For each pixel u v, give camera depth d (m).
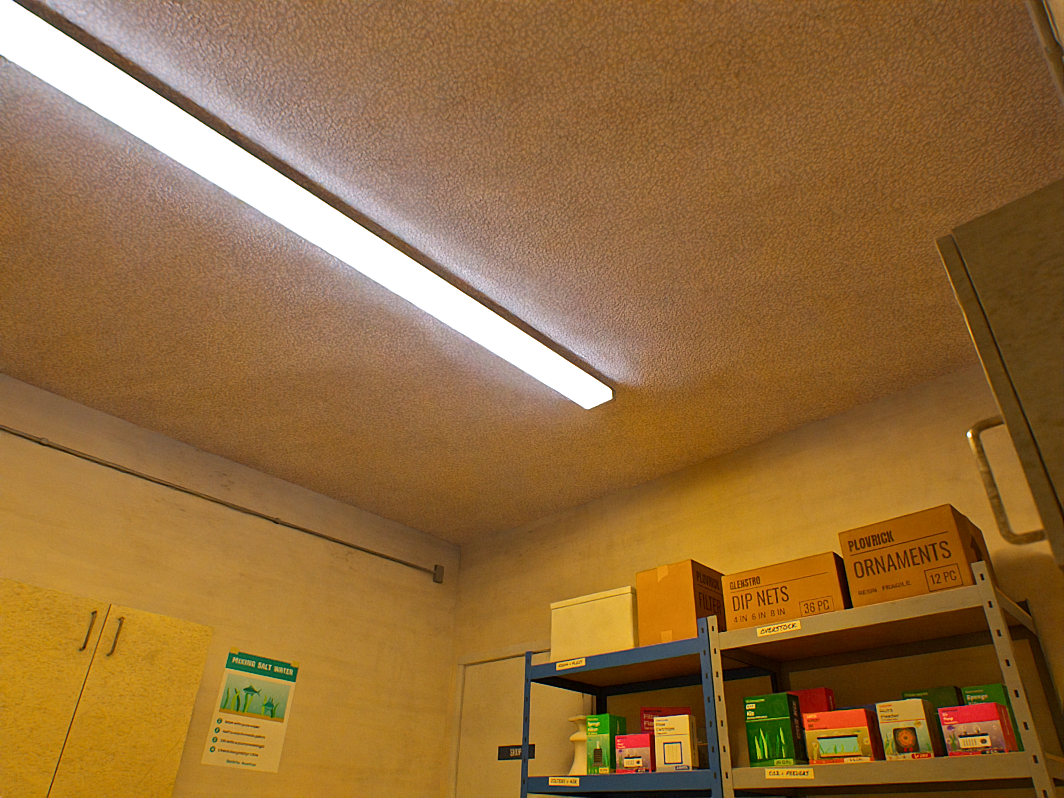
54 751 2.206
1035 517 2.245
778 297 2.308
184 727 2.515
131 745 2.372
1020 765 1.628
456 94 1.707
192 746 2.880
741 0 1.487
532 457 3.338
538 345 2.515
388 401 2.945
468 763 3.590
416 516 4.007
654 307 2.373
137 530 3.032
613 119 1.754
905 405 2.719
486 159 1.872
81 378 2.865
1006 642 1.752
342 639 3.566
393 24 1.559
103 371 2.815
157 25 1.568
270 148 1.858
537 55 1.614
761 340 2.508
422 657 3.881
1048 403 0.642
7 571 2.627
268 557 3.434
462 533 4.210
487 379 2.780
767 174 1.882
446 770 3.678
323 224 2.005
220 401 2.988
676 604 2.555
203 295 2.389
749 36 1.555
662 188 1.937
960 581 1.961
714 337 2.503
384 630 3.766
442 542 4.288
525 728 2.767
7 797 2.075
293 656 3.345
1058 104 1.659
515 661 3.653
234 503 3.405
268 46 1.609
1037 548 2.206
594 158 1.858
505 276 2.265
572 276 2.255
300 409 3.024
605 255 2.169
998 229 0.744
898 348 2.520
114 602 2.863
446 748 3.746
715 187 1.927
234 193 1.913
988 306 0.719
